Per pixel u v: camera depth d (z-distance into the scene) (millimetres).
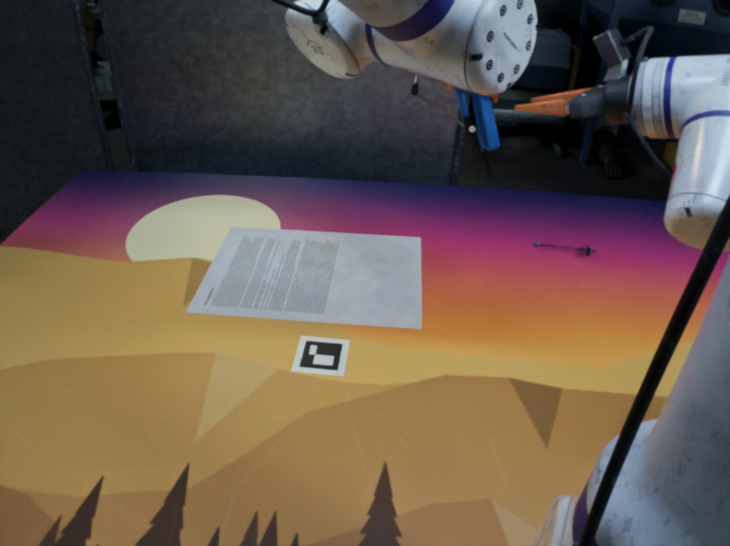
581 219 1245
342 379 827
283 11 1275
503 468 698
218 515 636
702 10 2624
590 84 3592
